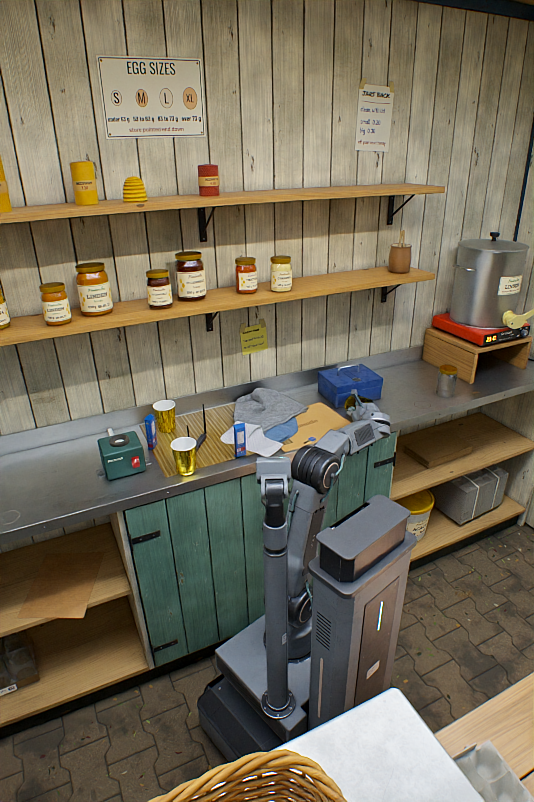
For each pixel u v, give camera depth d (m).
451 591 2.209
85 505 1.404
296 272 1.856
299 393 2.016
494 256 1.914
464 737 0.843
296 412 1.840
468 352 2.039
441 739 0.842
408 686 1.816
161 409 1.774
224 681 1.581
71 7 1.249
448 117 1.873
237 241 1.709
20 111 1.296
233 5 1.410
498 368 2.206
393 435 1.820
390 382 2.094
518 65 1.914
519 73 1.931
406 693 1.792
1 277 1.437
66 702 1.714
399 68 1.708
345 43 1.593
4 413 1.596
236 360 1.894
